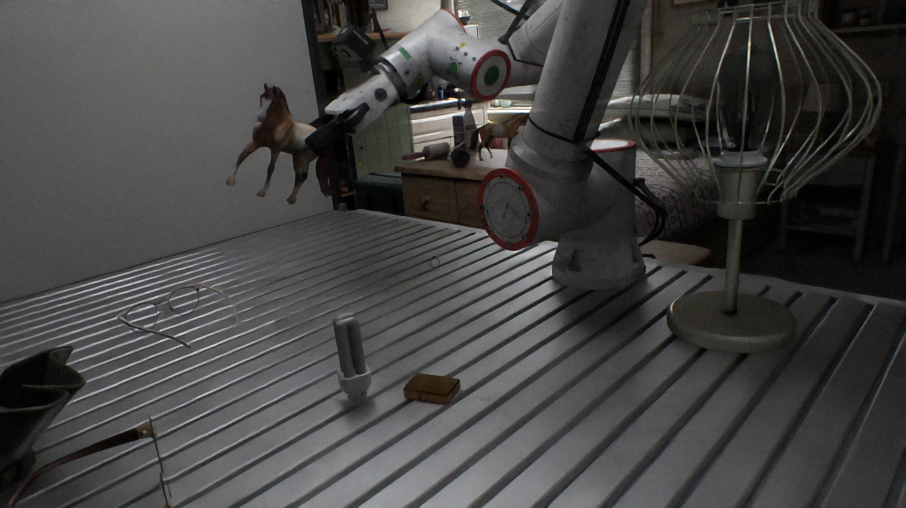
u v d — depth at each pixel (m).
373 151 3.751
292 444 0.603
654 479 0.499
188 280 1.127
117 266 1.221
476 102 4.594
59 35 1.085
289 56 1.420
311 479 0.538
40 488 0.559
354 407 0.655
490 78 0.894
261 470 0.556
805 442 0.527
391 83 0.924
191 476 0.557
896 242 3.136
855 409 0.567
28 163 1.083
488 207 0.832
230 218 1.381
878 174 2.996
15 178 1.073
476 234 1.247
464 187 1.925
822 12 3.016
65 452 0.612
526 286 0.942
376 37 3.624
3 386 0.608
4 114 1.046
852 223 3.045
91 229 1.175
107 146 1.171
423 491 0.510
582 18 0.646
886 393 0.587
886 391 0.590
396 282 1.011
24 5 1.041
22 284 1.107
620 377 0.658
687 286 0.886
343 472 0.548
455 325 0.825
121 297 1.059
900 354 0.653
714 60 3.587
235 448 0.603
